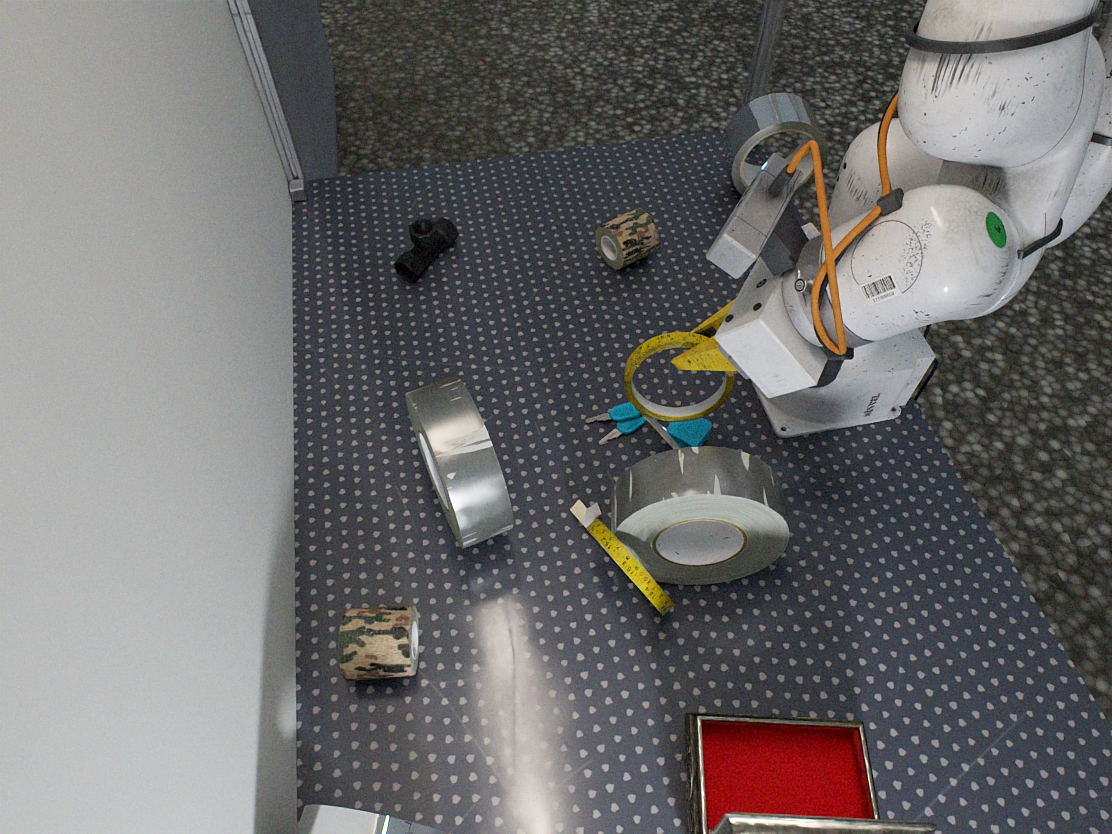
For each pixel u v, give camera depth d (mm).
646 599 630
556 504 680
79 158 364
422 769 551
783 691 588
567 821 533
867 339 476
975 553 659
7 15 319
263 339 664
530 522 669
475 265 857
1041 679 597
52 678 273
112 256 382
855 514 679
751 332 493
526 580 638
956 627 620
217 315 542
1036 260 456
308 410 736
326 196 923
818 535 667
